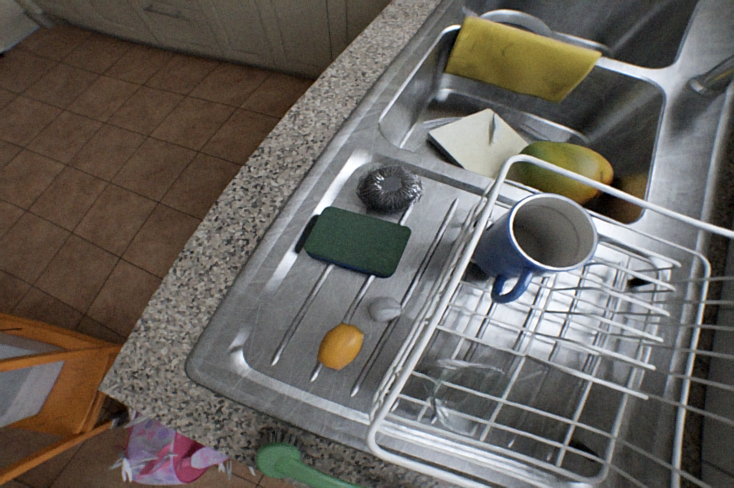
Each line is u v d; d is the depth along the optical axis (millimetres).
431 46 476
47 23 1756
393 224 349
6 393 828
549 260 317
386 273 333
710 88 437
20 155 1471
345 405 323
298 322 349
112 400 1103
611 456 278
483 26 486
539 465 277
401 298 359
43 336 974
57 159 1458
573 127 617
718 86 431
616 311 325
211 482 1015
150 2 1281
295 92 1553
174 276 363
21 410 849
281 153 412
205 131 1486
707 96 444
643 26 631
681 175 401
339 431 308
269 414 312
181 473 698
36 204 1377
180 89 1584
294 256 372
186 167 1424
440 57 552
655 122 441
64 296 1234
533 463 278
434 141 597
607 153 538
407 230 347
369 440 202
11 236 1324
